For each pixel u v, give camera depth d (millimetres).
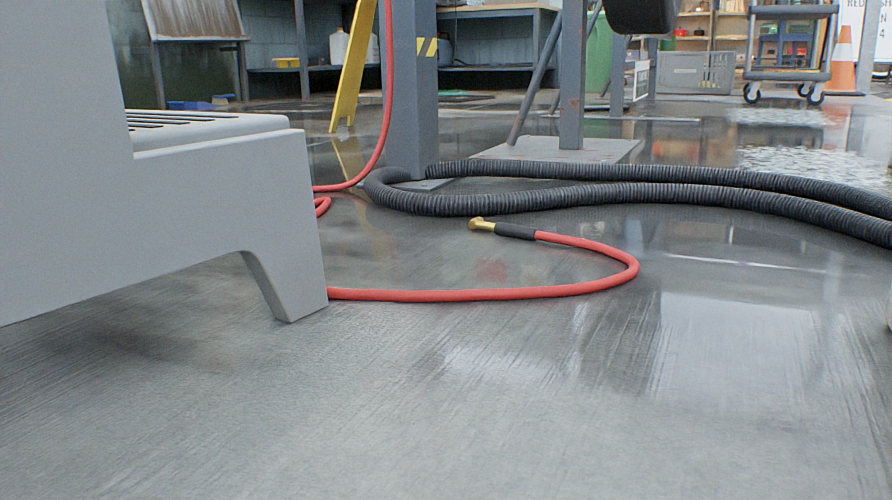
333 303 755
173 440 486
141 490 428
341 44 4908
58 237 477
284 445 479
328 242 1003
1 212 440
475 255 921
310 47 5218
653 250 925
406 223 1104
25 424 508
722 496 410
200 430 500
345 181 1478
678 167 1368
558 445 472
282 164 654
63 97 464
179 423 510
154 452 471
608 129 2341
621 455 457
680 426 490
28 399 547
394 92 1383
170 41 3639
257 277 676
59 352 638
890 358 583
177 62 3984
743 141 1989
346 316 717
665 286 783
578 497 415
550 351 621
